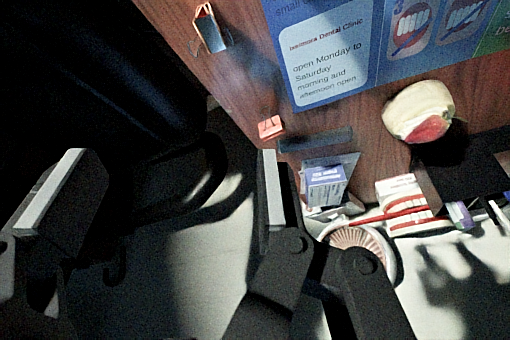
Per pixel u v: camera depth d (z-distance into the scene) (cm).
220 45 22.1
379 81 29.6
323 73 27.6
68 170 8.6
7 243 6.6
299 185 52.9
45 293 7.6
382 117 34.4
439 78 30.0
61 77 48.7
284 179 9.2
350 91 30.4
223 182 95.1
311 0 21.0
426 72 29.0
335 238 60.2
